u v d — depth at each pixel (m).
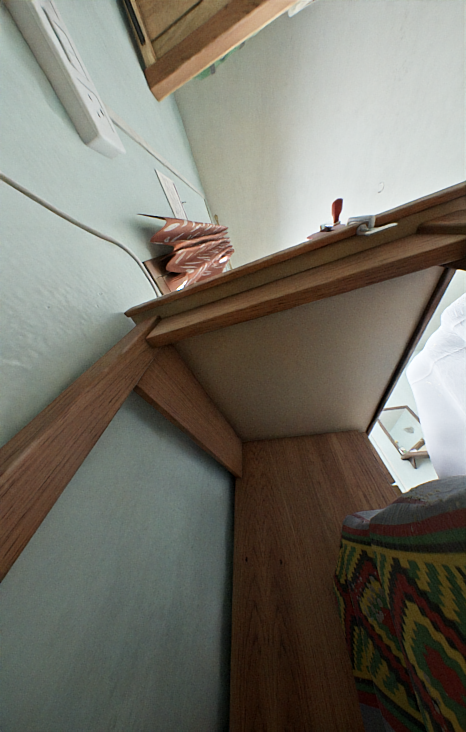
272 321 0.309
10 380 0.161
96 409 0.166
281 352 0.360
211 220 1.499
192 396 0.382
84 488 0.198
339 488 0.491
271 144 1.318
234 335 0.333
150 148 0.572
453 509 0.106
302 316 0.301
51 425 0.132
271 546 0.448
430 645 0.129
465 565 0.107
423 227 0.203
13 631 0.134
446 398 0.474
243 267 0.244
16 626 0.135
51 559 0.161
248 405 0.506
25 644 0.137
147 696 0.212
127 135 0.465
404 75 1.109
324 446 0.585
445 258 0.171
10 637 0.132
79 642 0.167
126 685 0.195
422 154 1.331
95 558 0.193
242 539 0.477
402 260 0.174
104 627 0.187
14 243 0.186
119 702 0.185
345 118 1.228
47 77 0.267
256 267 0.242
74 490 0.189
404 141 1.290
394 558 0.164
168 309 0.299
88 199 0.294
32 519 0.112
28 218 0.204
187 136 1.304
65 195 0.255
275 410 0.521
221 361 0.383
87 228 0.171
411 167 1.378
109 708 0.177
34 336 0.185
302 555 0.420
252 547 0.458
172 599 0.278
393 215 0.199
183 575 0.311
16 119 0.215
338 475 0.514
